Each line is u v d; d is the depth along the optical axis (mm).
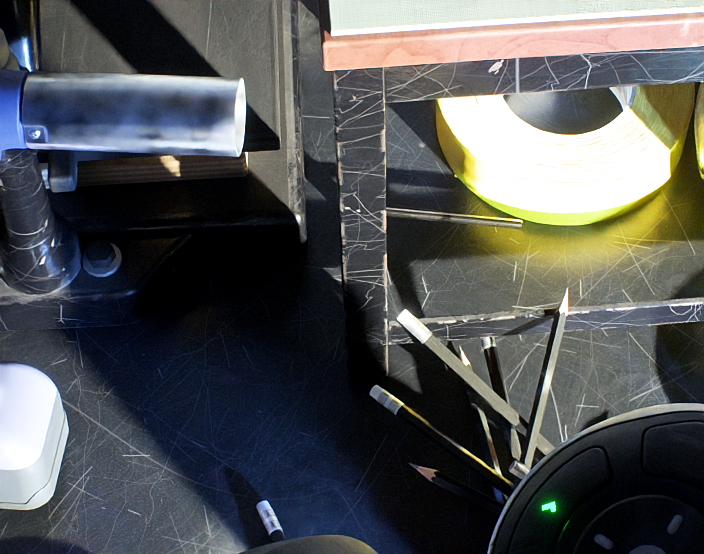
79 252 1033
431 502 1002
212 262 1075
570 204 1070
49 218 998
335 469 1013
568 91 1138
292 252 1070
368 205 896
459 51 794
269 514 992
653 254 1078
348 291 961
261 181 1054
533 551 395
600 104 1132
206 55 1010
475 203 1098
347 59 793
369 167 869
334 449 1019
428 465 1013
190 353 1051
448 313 1061
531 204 1076
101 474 1014
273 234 1053
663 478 393
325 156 1116
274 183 1053
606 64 816
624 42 797
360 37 785
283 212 1044
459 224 1091
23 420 970
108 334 1058
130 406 1035
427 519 997
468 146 1072
